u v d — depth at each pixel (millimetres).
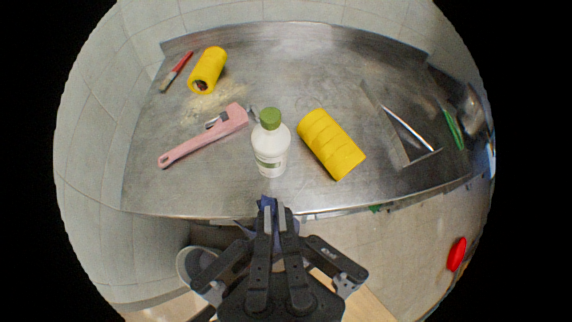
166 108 457
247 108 427
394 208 1065
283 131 270
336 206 354
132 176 373
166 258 736
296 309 81
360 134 422
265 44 571
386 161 394
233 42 582
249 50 555
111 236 391
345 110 451
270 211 163
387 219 1134
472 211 1036
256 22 513
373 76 517
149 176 375
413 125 441
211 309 436
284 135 271
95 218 329
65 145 203
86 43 150
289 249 126
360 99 470
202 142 390
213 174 380
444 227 1044
